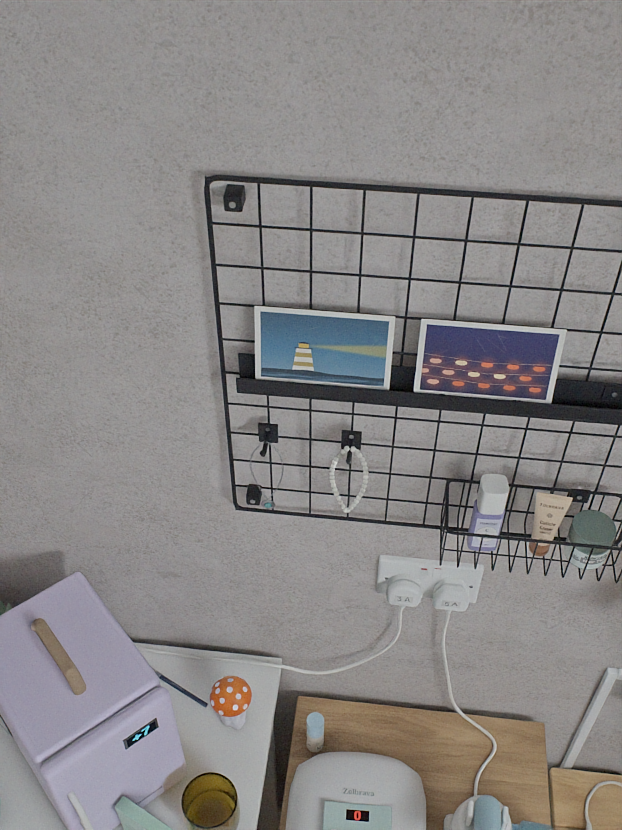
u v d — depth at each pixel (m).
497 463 1.124
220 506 1.253
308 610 1.416
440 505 1.195
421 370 0.984
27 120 0.860
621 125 0.795
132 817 1.217
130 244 0.950
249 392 1.021
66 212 0.930
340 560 1.310
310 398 1.016
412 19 0.751
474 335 0.952
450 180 0.853
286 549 1.307
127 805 1.228
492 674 1.489
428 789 1.464
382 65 0.781
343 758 1.409
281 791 1.940
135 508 1.279
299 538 1.284
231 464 1.154
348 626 1.436
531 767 1.489
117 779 1.208
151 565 1.378
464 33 0.754
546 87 0.778
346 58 0.781
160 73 0.811
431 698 1.571
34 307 1.029
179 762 1.298
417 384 0.995
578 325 0.957
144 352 1.059
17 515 1.325
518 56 0.762
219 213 0.909
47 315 1.036
